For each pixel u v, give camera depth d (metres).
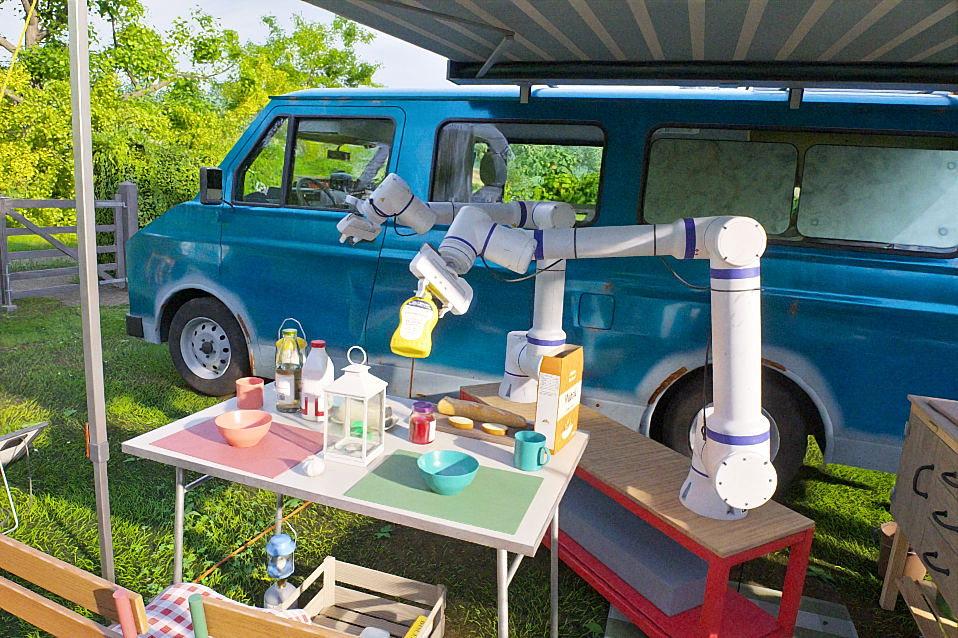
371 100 3.363
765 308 2.747
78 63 1.174
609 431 2.433
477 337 3.236
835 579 2.388
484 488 1.467
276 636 0.827
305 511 2.672
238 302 3.711
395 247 3.312
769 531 1.728
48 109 12.200
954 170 2.514
